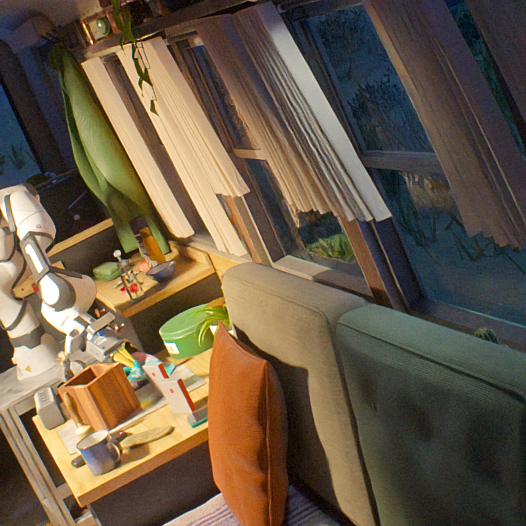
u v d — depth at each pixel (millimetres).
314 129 1968
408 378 1647
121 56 2971
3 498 4320
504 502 1439
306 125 1992
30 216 3252
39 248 3173
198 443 2574
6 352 4911
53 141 5384
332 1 1857
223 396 2242
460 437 1513
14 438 3751
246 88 2179
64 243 3978
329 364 1987
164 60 2641
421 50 1460
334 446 2053
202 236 3534
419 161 1872
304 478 2299
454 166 1581
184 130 2794
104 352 3101
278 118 2144
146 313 3339
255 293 2318
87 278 3210
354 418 1979
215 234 3027
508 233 1511
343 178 1970
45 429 3029
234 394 2186
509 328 1839
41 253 3162
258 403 2120
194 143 2757
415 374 1616
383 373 1730
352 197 1988
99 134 3706
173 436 2605
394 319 1798
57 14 3864
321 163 2023
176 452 2556
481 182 1494
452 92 1455
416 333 1691
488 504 1478
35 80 5076
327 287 2123
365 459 1917
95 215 5051
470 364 1495
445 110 1499
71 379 2902
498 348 1522
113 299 3499
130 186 3714
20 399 3416
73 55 3947
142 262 3743
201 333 3130
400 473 1759
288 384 2212
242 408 2143
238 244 2921
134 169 3833
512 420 1379
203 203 2983
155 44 2634
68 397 2720
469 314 1976
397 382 1684
